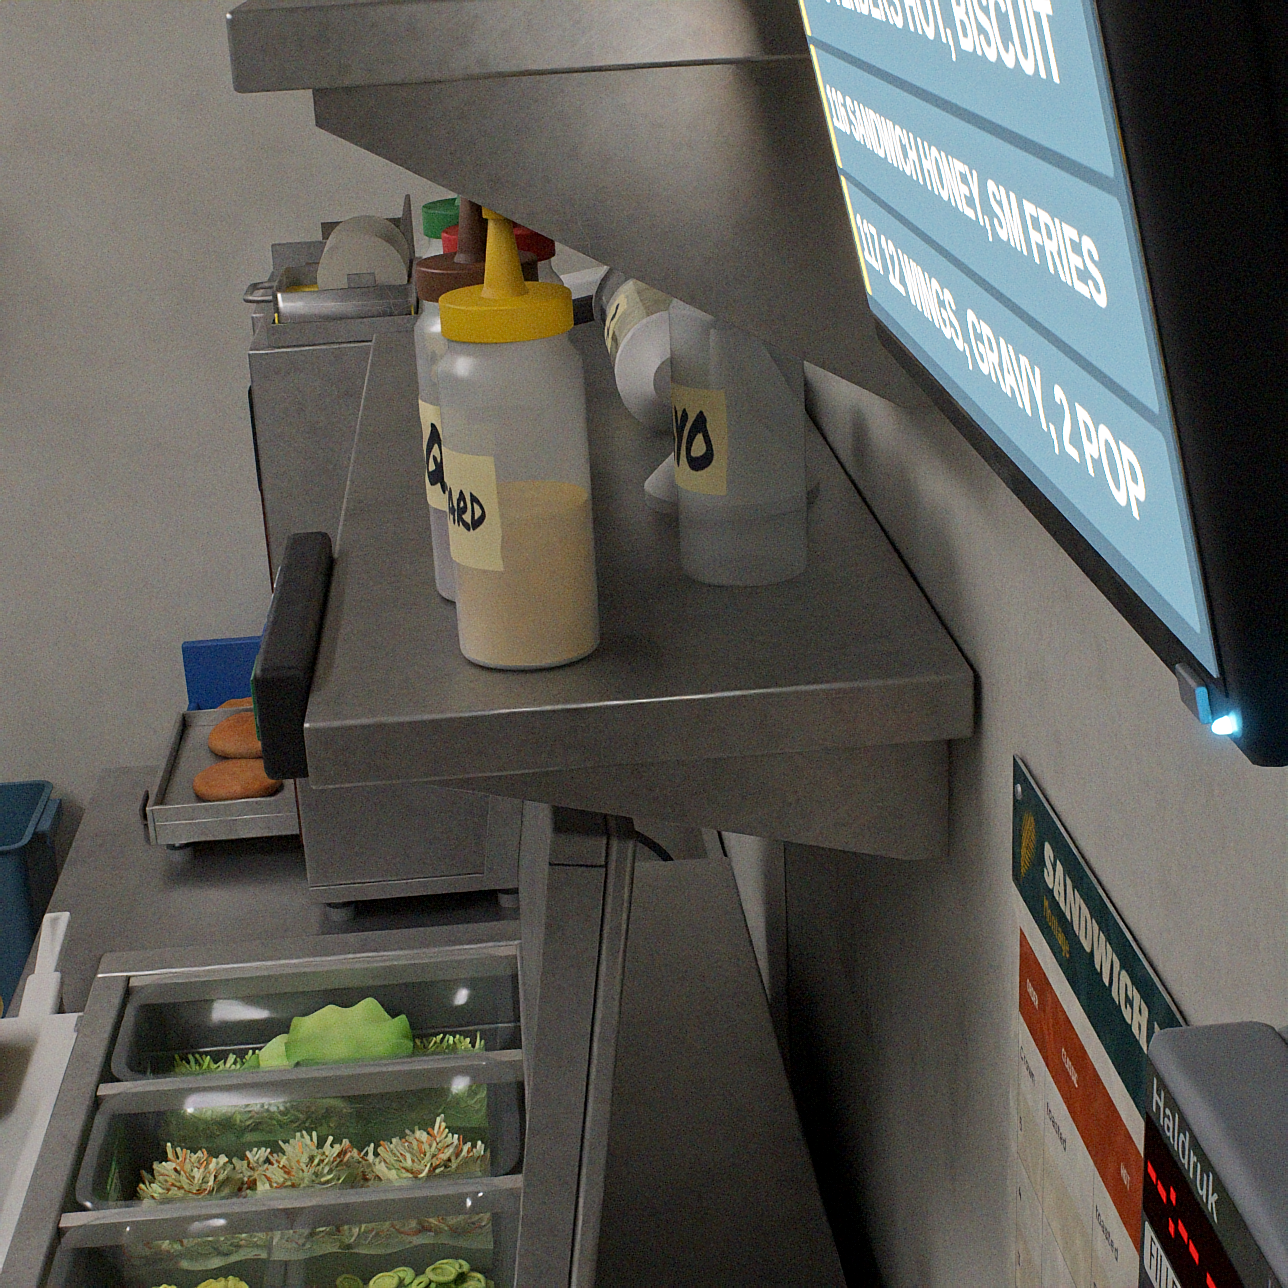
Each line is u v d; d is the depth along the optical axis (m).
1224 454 0.393
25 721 3.547
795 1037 1.795
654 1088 1.577
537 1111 1.138
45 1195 1.564
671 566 1.133
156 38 3.208
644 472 1.308
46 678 3.526
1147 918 0.734
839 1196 1.590
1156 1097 0.554
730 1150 1.496
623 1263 1.381
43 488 3.421
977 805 0.999
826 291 0.962
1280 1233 0.477
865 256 0.747
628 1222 1.423
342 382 2.192
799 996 1.746
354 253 2.181
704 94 0.929
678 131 0.934
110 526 3.450
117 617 3.501
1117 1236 0.790
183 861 2.574
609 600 1.086
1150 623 0.468
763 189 0.945
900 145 0.612
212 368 3.379
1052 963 0.861
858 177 0.711
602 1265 1.380
